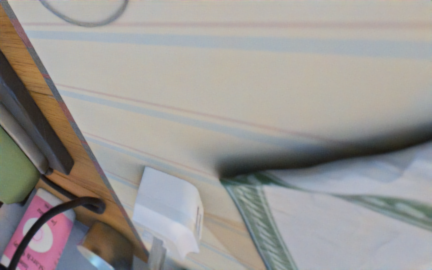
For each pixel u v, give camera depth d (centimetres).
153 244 16.6
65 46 16.2
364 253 12.3
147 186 18.3
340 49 8.2
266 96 10.6
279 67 9.6
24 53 21.6
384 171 8.6
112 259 34.6
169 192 17.5
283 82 9.9
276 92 10.3
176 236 15.9
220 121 12.8
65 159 28.9
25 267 38.5
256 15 9.0
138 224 17.3
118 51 13.8
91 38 14.4
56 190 40.2
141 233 29.5
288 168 12.2
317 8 7.9
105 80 16.0
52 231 41.8
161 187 17.9
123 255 35.5
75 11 13.8
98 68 15.7
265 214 14.9
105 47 14.2
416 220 9.9
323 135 10.3
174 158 16.9
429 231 10.1
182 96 13.2
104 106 17.8
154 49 12.4
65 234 42.2
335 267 13.9
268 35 9.2
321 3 7.8
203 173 16.2
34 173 27.7
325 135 10.2
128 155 20.1
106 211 35.1
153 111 15.2
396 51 7.5
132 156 19.9
